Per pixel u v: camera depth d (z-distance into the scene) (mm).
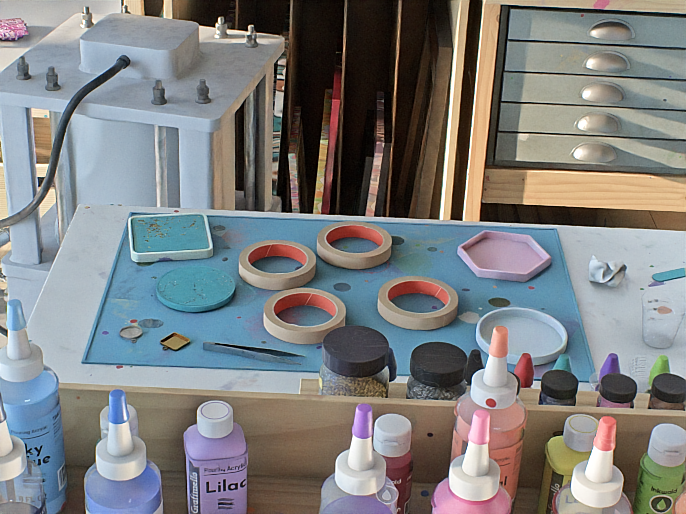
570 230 1827
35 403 960
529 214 3431
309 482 1072
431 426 1048
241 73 2374
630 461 1060
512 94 2857
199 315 1598
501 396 945
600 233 1822
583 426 986
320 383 1175
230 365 1507
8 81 2303
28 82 2302
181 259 1712
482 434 847
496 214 3459
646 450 1054
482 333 1580
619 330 1605
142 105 2231
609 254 1771
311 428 1052
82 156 2346
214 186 2286
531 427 1045
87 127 2309
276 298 1604
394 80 3040
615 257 1764
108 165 2331
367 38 3523
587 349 1561
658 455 986
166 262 1706
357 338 1172
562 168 2963
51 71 2263
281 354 1523
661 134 2894
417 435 1052
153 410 1047
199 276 1660
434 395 1199
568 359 1287
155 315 1594
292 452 1065
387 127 3078
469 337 1577
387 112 3155
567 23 2773
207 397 1039
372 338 1173
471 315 1620
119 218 1809
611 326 1613
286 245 1721
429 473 1072
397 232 1800
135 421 986
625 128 2890
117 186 2349
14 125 2311
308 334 1544
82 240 1752
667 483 993
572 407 1041
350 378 1212
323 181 3058
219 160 2291
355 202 3316
